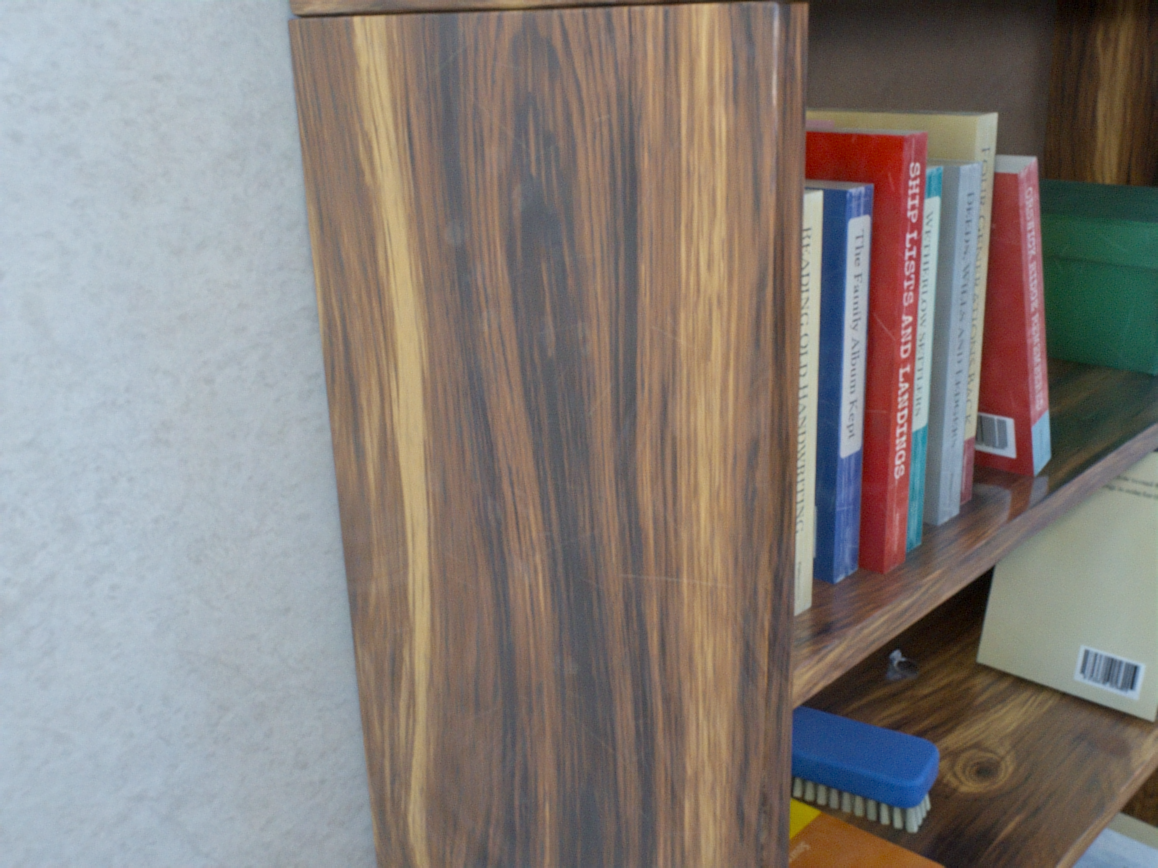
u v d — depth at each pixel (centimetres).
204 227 55.1
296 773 65.2
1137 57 104.4
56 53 48.9
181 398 55.9
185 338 55.5
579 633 51.5
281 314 58.9
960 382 60.3
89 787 56.4
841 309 51.8
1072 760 88.8
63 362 51.6
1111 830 114.2
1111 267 84.6
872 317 53.5
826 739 84.4
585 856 55.2
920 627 108.3
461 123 48.4
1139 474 92.9
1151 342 83.9
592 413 47.6
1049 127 110.9
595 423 47.6
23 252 49.5
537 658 53.9
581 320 46.7
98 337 52.5
